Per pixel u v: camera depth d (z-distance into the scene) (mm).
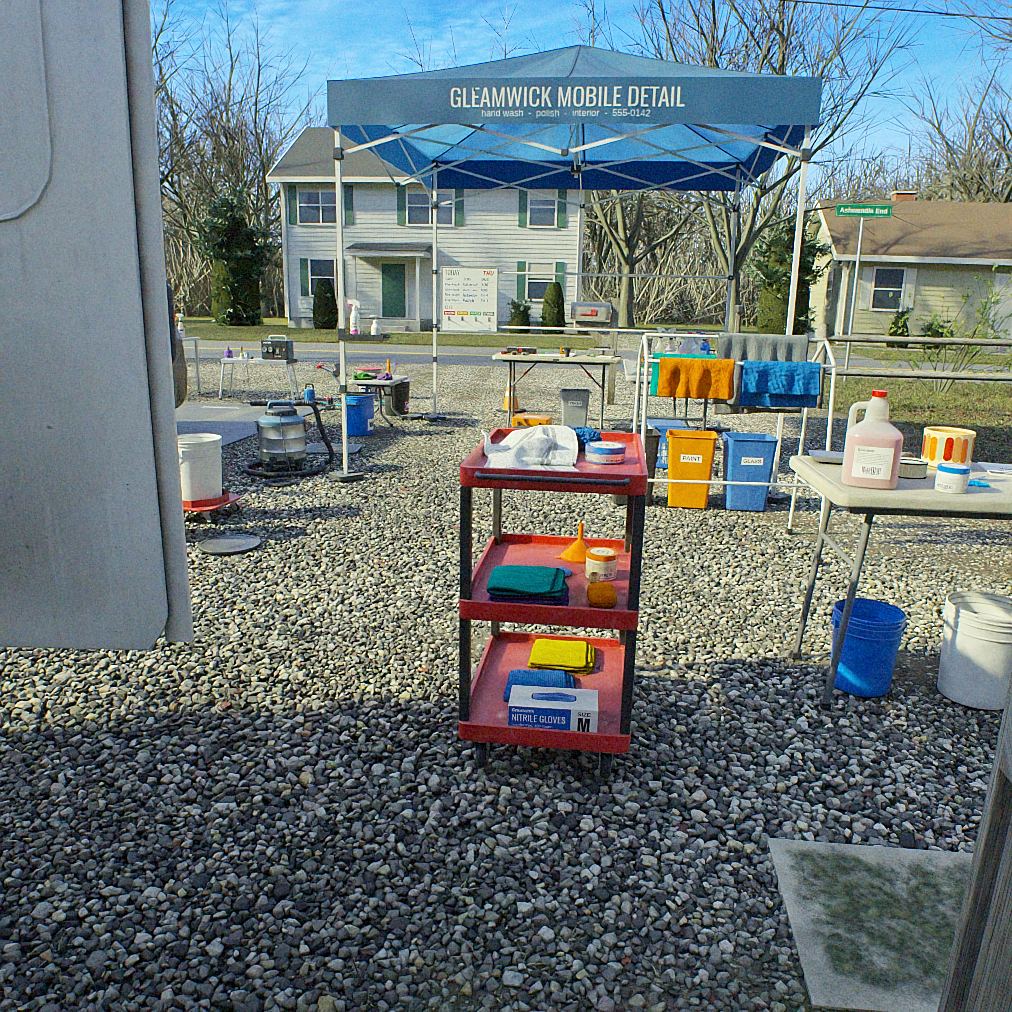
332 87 5044
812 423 8967
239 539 4214
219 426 7843
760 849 1941
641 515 1952
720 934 1647
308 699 2604
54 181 1091
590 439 2346
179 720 2463
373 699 2598
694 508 5130
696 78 4769
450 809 2067
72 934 1598
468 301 8193
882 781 2199
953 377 9988
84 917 1663
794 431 8373
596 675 2498
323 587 3614
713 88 4769
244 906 1694
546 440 2213
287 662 2844
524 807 2068
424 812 2039
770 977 1539
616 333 9907
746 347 4072
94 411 1170
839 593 3658
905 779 2219
